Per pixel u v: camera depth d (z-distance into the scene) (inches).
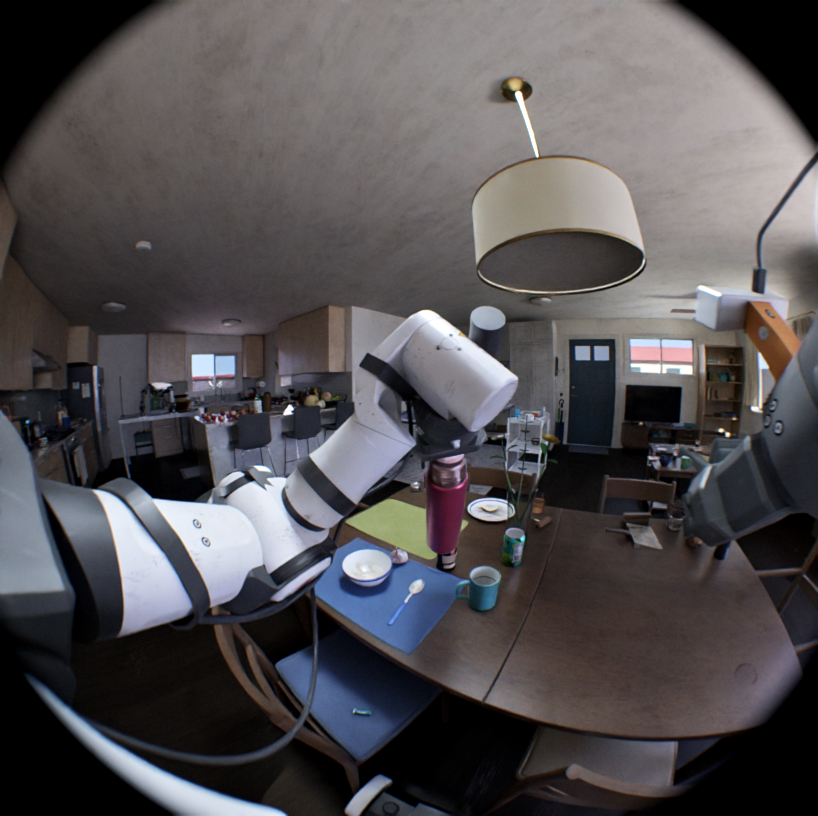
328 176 43.42
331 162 39.16
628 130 22.16
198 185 34.71
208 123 20.90
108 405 124.27
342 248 79.65
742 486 3.15
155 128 16.18
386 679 21.50
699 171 22.18
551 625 18.67
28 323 28.21
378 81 21.42
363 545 35.00
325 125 29.20
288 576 7.68
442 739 20.55
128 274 58.25
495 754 16.62
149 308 97.89
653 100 13.83
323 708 16.59
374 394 9.75
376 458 9.49
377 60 17.58
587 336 175.08
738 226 29.20
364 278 110.26
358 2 8.03
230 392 215.83
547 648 16.08
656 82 10.47
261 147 30.77
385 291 130.71
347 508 9.73
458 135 33.26
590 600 20.52
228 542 6.39
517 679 13.57
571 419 188.22
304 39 12.13
